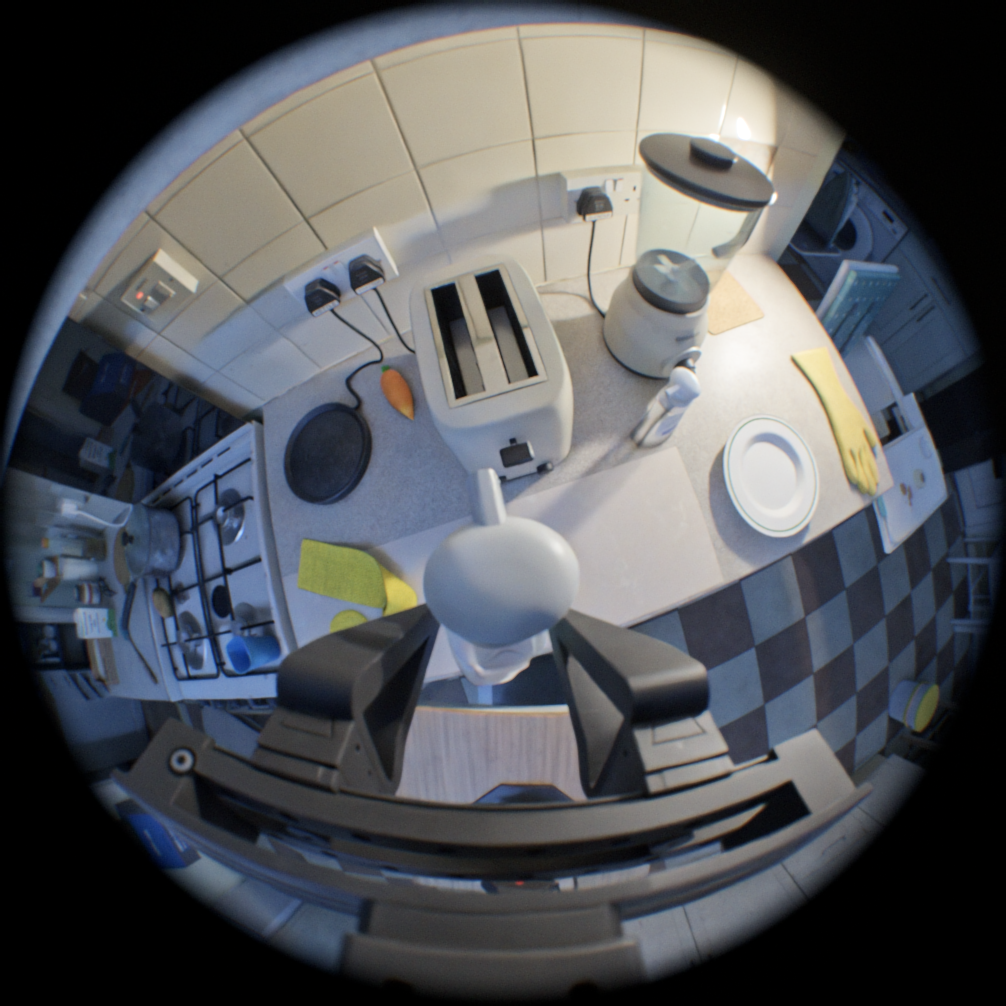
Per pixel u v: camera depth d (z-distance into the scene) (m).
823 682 1.086
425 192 0.342
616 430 0.524
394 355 0.602
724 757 0.050
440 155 0.291
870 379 0.698
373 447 0.575
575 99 0.232
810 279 1.424
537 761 0.470
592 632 0.098
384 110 0.207
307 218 0.313
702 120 0.245
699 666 0.067
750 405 0.499
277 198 0.263
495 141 0.286
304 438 0.582
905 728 0.853
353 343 0.586
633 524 0.496
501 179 0.349
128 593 0.521
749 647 1.198
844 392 0.459
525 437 0.381
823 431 0.470
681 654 0.075
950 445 0.692
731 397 0.506
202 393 0.510
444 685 1.352
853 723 0.986
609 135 0.289
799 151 0.251
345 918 0.894
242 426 0.607
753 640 1.200
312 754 0.050
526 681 1.081
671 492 0.495
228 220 0.253
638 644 0.085
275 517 0.582
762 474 0.474
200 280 0.307
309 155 0.228
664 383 0.526
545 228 0.454
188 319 0.351
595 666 0.084
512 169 0.335
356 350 0.607
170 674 0.590
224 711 1.167
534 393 0.348
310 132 0.199
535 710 0.511
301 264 0.377
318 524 0.566
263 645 0.531
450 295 0.412
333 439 0.572
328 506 0.569
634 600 0.477
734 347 0.519
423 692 0.613
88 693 1.201
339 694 0.061
